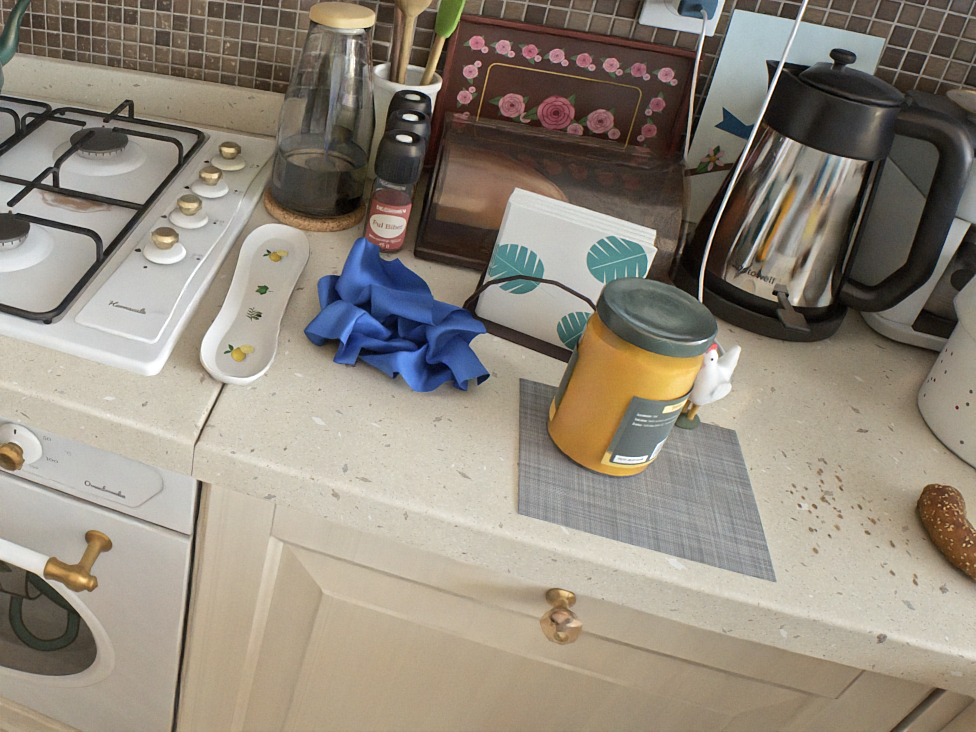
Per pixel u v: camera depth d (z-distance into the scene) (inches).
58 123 44.33
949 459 22.84
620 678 23.70
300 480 23.23
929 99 28.43
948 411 23.17
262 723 33.21
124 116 44.13
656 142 35.50
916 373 26.62
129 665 34.49
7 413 27.07
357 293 28.52
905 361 27.23
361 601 26.54
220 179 36.10
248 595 28.57
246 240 33.18
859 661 18.51
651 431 21.41
